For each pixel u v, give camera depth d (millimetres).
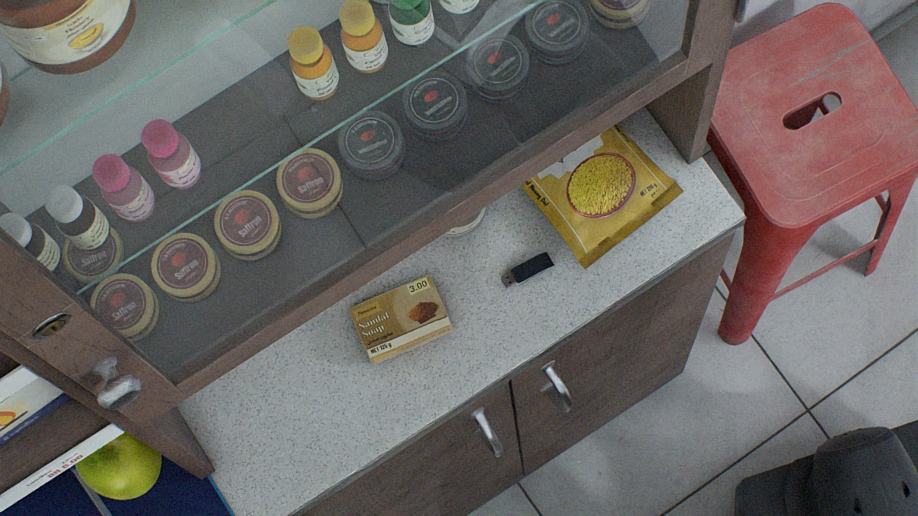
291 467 1585
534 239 1635
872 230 2537
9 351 1011
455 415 1645
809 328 2499
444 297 1624
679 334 2064
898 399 2456
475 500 2282
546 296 1617
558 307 1613
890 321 2493
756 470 2441
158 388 1204
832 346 2488
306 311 1256
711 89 1449
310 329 1624
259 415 1602
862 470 2077
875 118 2014
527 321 1611
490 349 1605
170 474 1589
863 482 2073
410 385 1600
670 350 2138
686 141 1600
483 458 1994
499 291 1622
